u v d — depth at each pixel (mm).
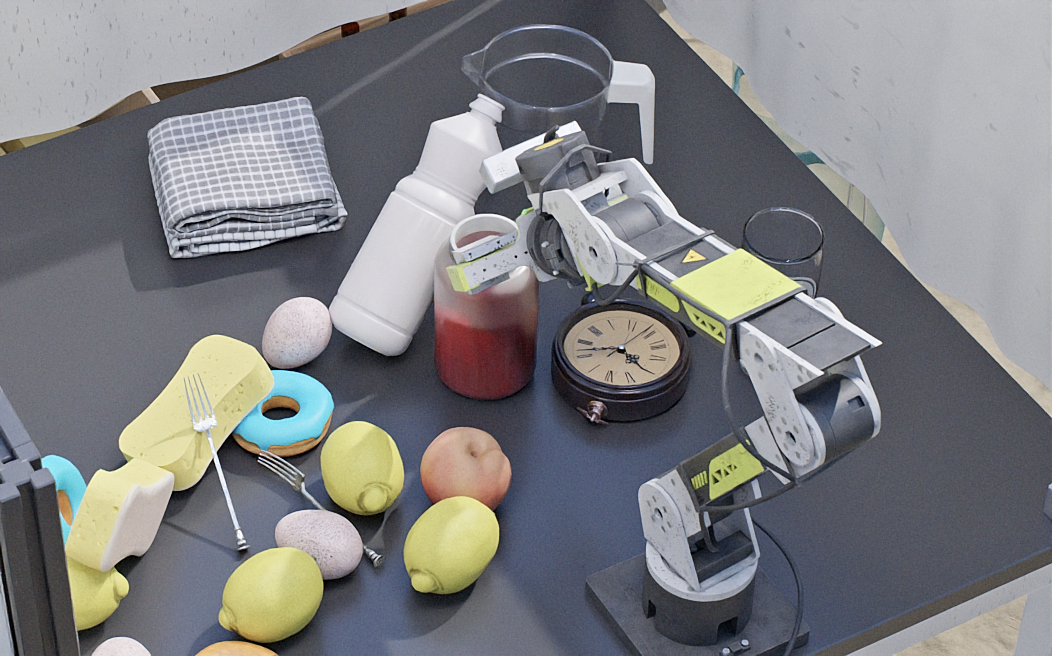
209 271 2754
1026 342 2583
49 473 1809
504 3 3043
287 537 2433
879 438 2551
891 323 2658
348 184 2839
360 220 2798
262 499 2532
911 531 2468
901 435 2553
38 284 2752
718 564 2322
